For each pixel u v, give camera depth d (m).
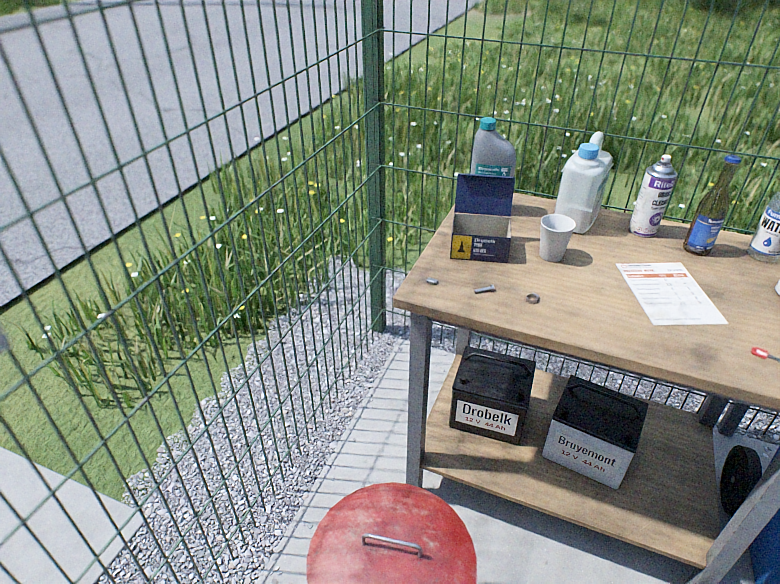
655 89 4.503
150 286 2.178
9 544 1.487
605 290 1.134
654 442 1.545
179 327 2.146
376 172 1.746
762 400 0.918
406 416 1.844
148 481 1.651
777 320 1.057
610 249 1.258
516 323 1.050
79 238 0.749
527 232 1.318
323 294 2.380
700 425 1.593
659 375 0.970
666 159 1.201
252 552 1.480
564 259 1.226
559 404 1.429
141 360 2.050
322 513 1.564
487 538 1.505
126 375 2.012
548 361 1.910
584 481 1.445
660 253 1.245
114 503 1.585
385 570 0.991
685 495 1.413
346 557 1.017
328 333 2.178
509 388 1.473
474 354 1.536
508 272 1.185
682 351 0.989
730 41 6.022
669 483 1.441
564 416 1.397
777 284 1.125
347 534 1.054
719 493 1.614
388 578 0.981
